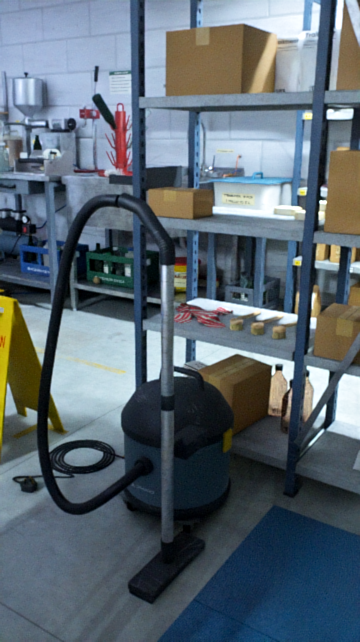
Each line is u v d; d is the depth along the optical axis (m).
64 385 2.843
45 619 1.468
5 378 2.128
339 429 2.169
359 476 1.869
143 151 1.990
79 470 2.110
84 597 1.539
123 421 1.762
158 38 3.822
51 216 3.827
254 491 2.005
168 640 1.402
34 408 2.437
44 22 4.298
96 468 2.127
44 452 1.699
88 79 4.207
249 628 1.438
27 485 1.981
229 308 2.303
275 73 1.972
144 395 1.757
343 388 2.833
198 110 2.216
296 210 2.042
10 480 2.058
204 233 3.991
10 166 4.374
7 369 2.126
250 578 1.601
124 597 1.540
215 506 1.775
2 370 2.138
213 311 2.231
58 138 4.212
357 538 1.764
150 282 3.987
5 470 2.119
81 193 3.717
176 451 1.570
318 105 1.610
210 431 1.686
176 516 1.733
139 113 1.938
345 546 1.729
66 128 4.226
